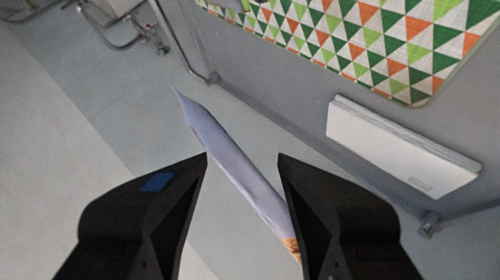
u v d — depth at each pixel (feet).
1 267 2.257
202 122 0.431
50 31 4.127
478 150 1.025
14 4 4.785
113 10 3.792
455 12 0.741
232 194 2.194
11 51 4.014
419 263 1.708
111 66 3.403
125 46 3.166
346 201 0.255
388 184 1.706
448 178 1.135
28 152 2.888
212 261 1.953
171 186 0.294
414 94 1.031
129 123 2.829
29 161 2.817
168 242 0.336
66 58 3.682
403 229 1.822
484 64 0.792
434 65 0.889
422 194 1.511
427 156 1.124
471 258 1.677
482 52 0.774
